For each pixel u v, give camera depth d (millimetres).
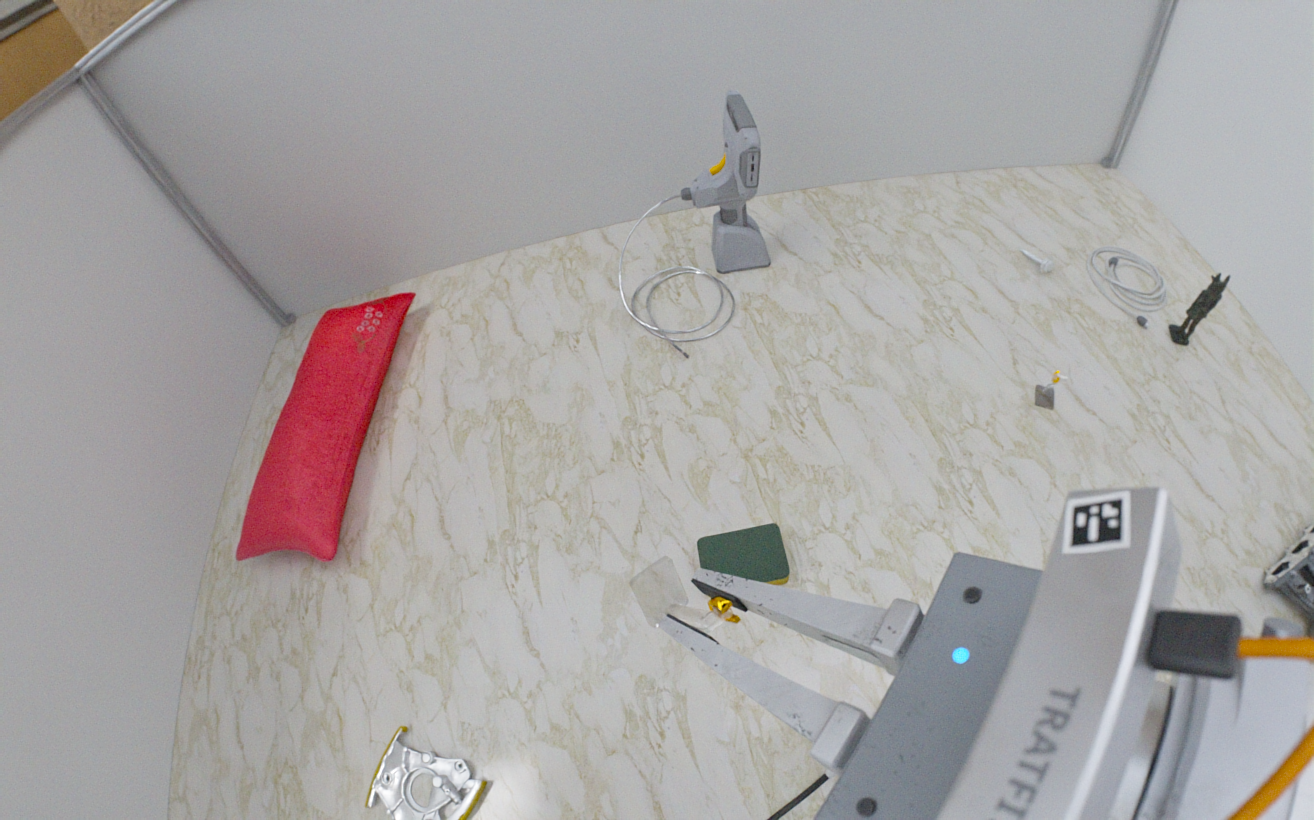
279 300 987
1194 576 490
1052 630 92
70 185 504
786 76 768
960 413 664
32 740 357
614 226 982
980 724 140
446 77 698
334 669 609
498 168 850
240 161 718
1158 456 577
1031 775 75
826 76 770
